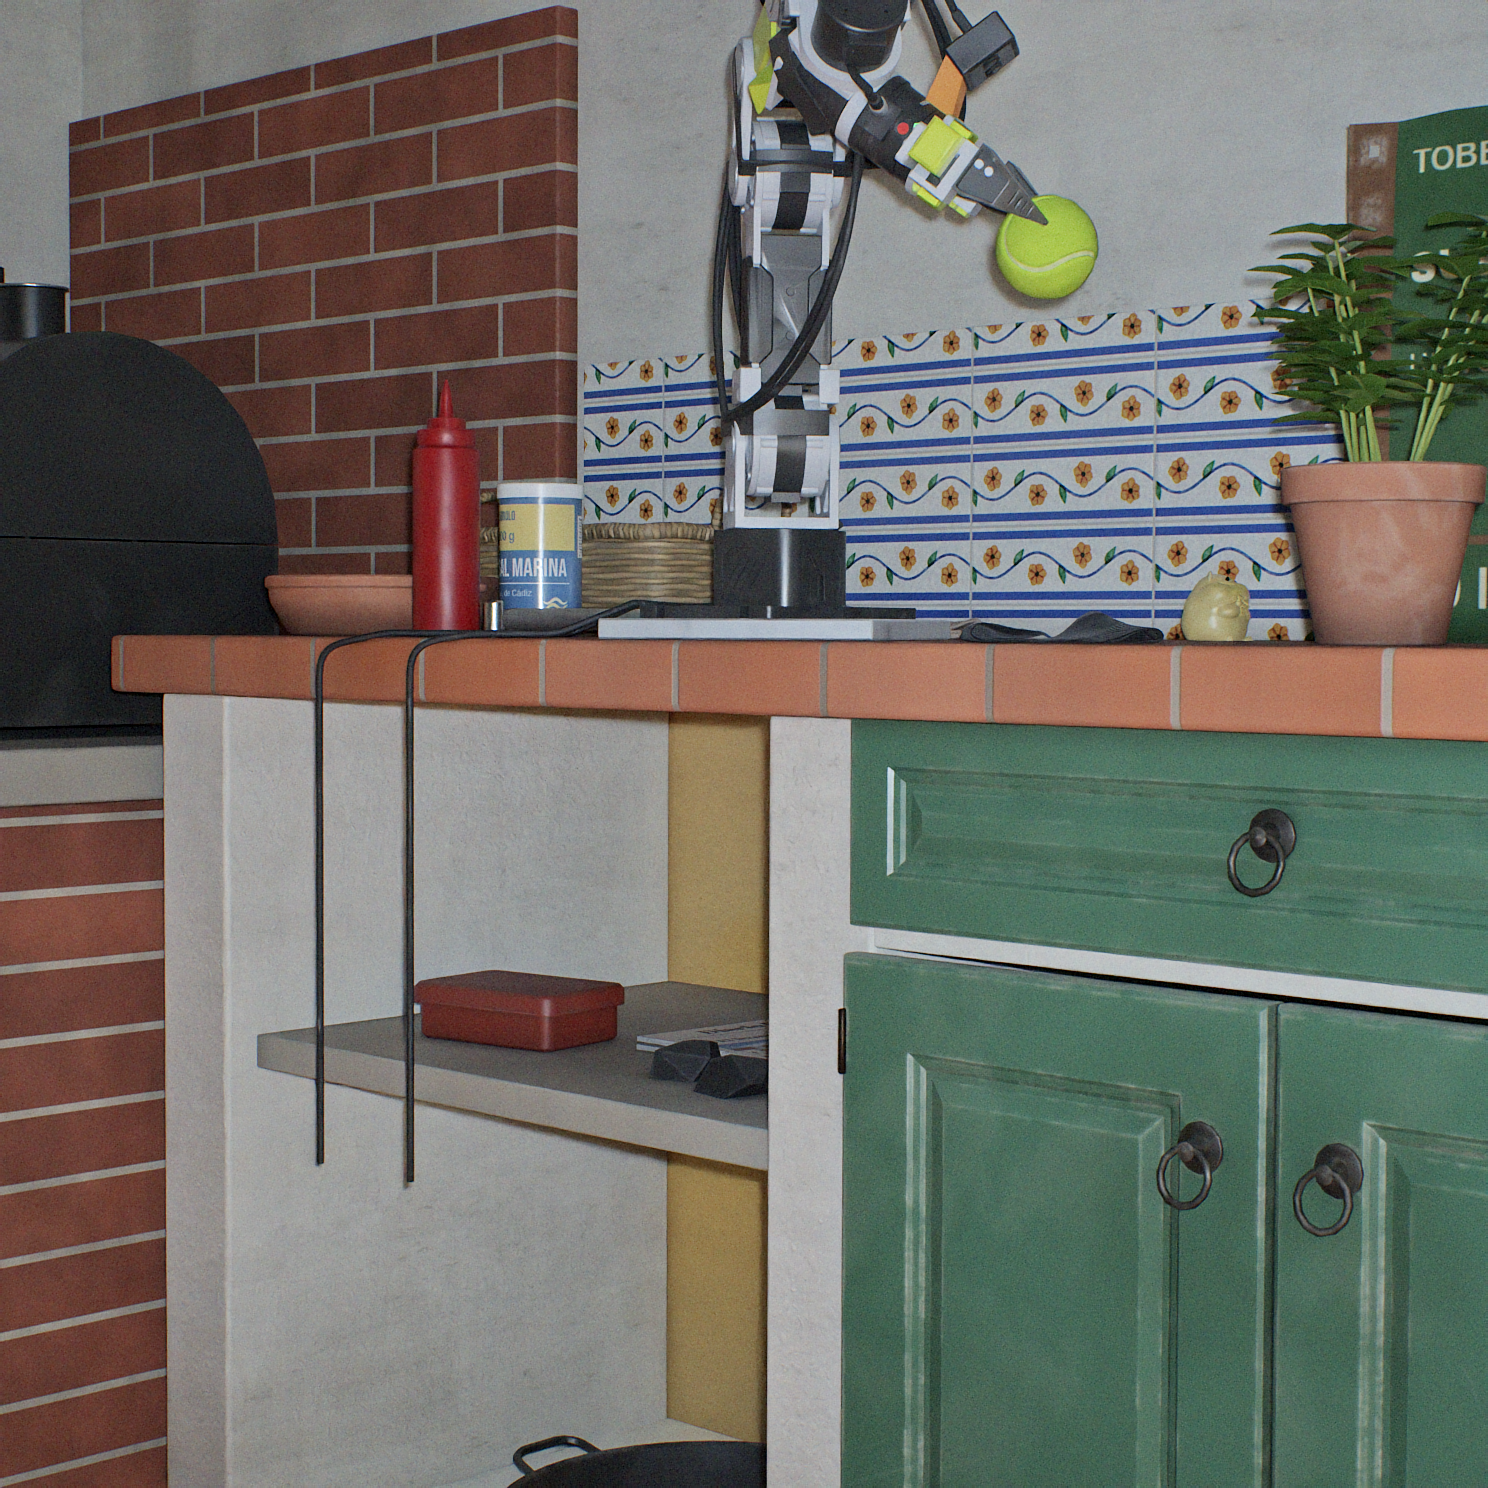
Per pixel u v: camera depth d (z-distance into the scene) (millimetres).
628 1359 2657
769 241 1924
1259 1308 1539
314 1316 2374
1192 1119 1567
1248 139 2176
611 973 2623
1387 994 1496
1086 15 2287
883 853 1732
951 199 1695
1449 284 1872
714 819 2634
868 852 1741
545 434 2746
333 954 2376
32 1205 2345
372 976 2408
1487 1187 1436
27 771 2305
